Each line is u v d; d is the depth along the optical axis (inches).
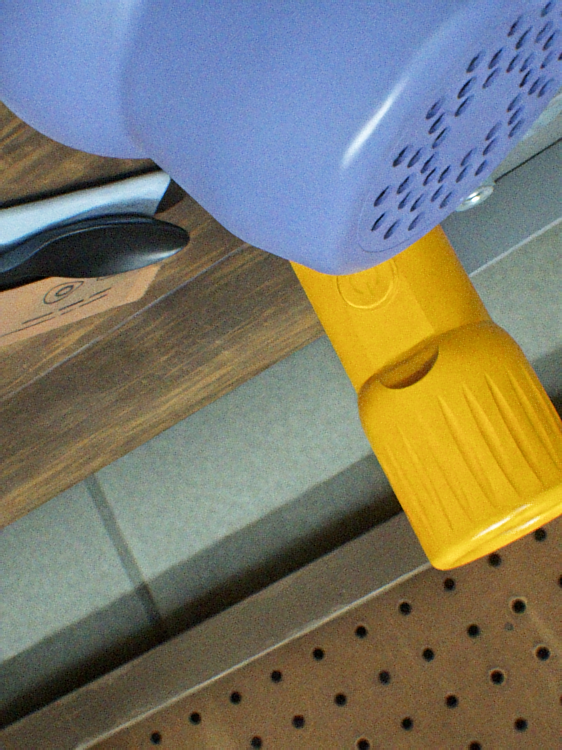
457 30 6.71
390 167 7.26
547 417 14.43
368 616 27.60
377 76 6.75
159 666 28.59
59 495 30.95
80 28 7.26
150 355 25.05
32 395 24.06
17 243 17.73
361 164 7.00
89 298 20.60
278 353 28.62
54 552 30.85
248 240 7.98
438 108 7.19
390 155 7.12
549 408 14.51
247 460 29.51
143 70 7.35
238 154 7.19
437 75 6.80
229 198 7.51
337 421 28.92
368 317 14.72
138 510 30.25
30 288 19.30
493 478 13.88
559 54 8.13
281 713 28.00
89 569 30.51
